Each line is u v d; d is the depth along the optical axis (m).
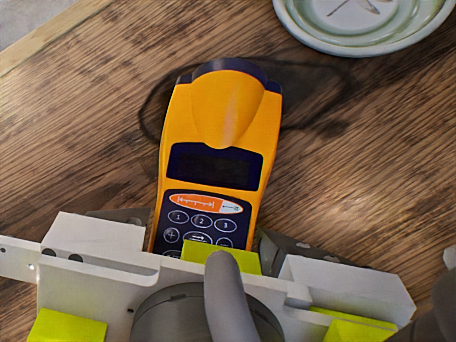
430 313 0.061
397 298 0.168
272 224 0.263
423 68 0.260
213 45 0.298
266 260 0.222
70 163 0.306
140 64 0.309
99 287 0.178
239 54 0.292
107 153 0.301
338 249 0.251
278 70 0.283
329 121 0.268
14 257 0.210
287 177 0.267
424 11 0.254
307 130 0.270
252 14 0.296
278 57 0.285
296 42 0.284
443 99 0.254
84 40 0.325
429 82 0.258
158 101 0.300
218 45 0.297
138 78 0.307
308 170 0.265
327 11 0.274
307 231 0.258
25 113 0.325
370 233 0.249
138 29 0.316
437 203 0.243
